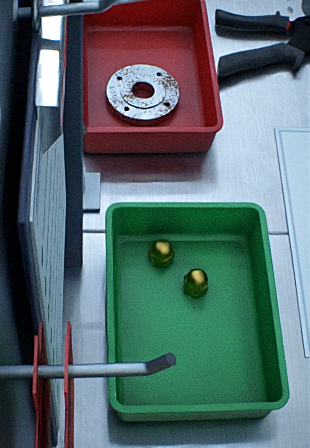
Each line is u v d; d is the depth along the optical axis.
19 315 0.433
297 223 0.891
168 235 0.867
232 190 0.913
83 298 0.826
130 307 0.822
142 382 0.779
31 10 0.366
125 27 1.032
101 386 0.777
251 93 0.994
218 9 1.037
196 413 0.736
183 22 1.035
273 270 0.798
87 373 0.308
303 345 0.814
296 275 0.856
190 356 0.797
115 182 0.907
